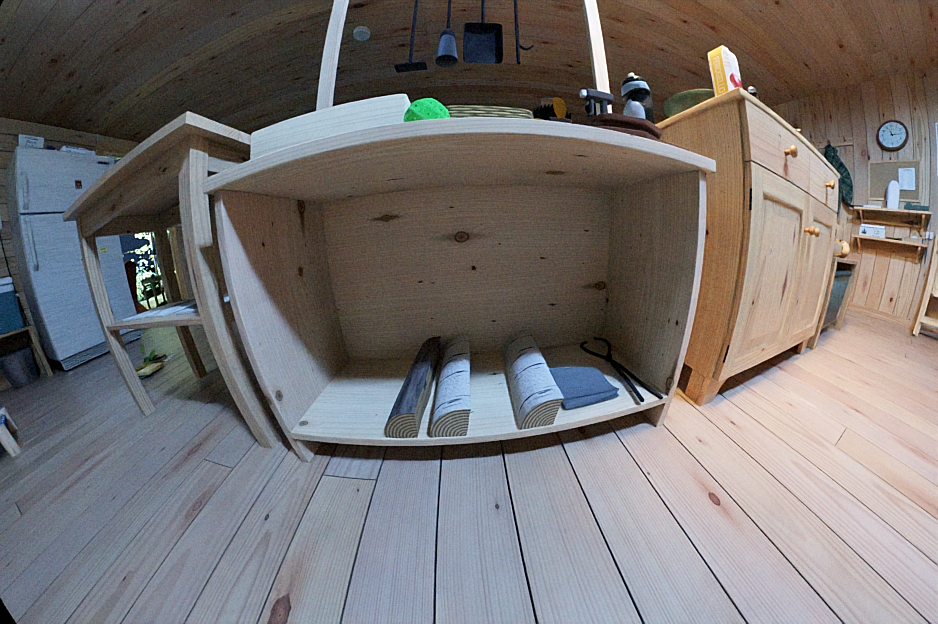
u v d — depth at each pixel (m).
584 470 0.409
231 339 0.325
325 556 0.202
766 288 0.434
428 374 0.504
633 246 0.573
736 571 0.146
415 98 2.120
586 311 0.743
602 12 0.951
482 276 0.662
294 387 0.392
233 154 0.292
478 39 0.432
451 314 0.678
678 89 1.700
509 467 0.430
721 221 0.442
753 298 0.437
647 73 1.574
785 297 0.467
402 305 0.648
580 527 0.292
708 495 0.288
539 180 0.556
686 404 0.548
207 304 0.270
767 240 0.394
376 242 0.589
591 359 0.659
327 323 0.562
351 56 1.199
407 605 0.165
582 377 0.550
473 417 0.453
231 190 0.233
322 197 0.466
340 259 0.582
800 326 0.553
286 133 0.267
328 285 0.578
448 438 0.396
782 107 1.241
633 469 0.391
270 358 0.335
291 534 0.215
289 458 0.369
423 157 0.334
